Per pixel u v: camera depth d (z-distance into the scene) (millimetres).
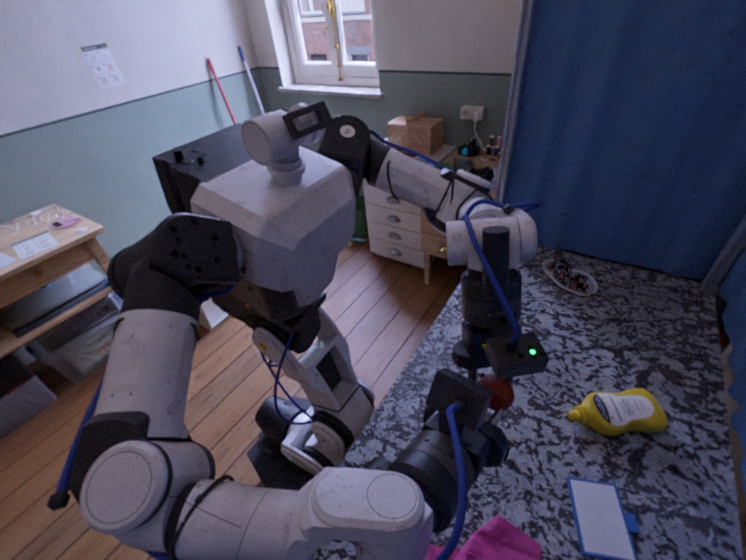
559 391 900
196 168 604
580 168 1154
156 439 418
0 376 1973
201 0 2398
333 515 333
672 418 825
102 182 2228
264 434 1418
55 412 1889
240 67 2763
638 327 1036
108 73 2095
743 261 1025
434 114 2334
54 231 1777
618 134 1065
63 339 1925
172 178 553
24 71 1812
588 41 981
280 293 668
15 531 1463
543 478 750
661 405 851
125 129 2249
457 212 708
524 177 1273
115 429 371
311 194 609
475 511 713
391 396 927
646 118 1007
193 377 1994
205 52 2516
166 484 350
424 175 749
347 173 682
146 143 2371
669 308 1083
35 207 1998
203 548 346
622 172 1111
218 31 2548
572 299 1144
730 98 902
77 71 1981
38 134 1923
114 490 339
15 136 1852
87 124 2084
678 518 678
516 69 1066
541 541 668
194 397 1892
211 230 508
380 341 2088
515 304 524
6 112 1801
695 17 852
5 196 1886
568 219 1268
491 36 1925
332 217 639
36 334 1724
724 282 1088
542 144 1172
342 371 1025
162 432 399
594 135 1087
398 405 905
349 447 1090
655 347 979
